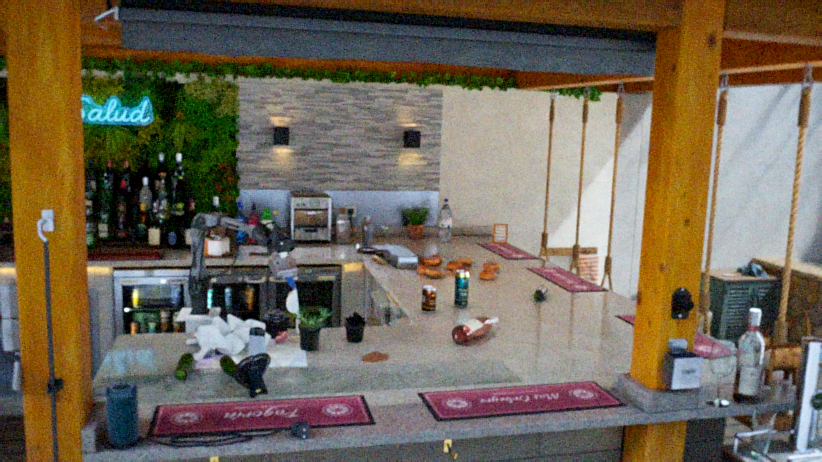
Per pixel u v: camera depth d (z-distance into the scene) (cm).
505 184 554.5
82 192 180.9
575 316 324.3
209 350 252.4
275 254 278.8
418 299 346.6
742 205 608.7
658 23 200.6
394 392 225.9
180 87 487.1
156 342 267.1
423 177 535.8
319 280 444.7
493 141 546.9
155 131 481.7
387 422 203.0
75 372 177.0
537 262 451.2
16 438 384.8
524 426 204.8
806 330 239.2
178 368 228.5
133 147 481.6
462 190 547.0
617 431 233.8
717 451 244.9
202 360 248.9
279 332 270.9
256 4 189.9
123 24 184.3
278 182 510.8
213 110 492.4
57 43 164.9
